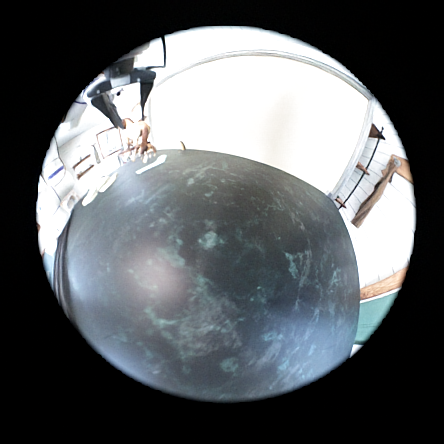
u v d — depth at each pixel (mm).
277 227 219
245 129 453
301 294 111
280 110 278
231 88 259
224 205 252
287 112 268
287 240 196
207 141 607
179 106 419
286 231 213
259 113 344
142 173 374
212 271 145
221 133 527
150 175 353
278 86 162
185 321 80
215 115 438
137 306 71
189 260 153
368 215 215
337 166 293
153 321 64
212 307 104
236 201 267
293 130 329
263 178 391
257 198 287
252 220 227
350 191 465
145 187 287
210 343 58
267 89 204
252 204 266
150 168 414
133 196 250
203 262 154
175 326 70
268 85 179
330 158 298
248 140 499
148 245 156
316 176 425
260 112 337
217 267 151
